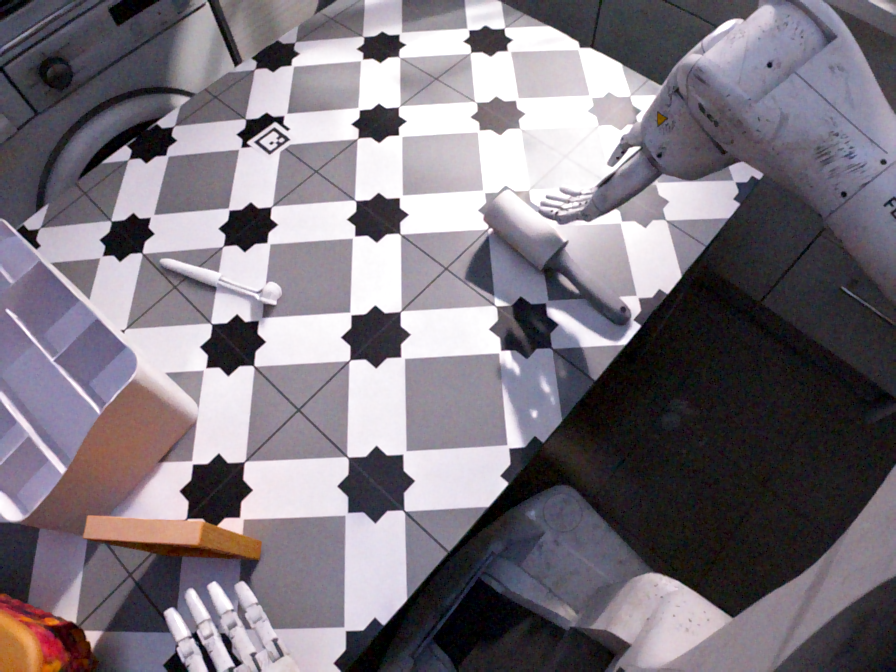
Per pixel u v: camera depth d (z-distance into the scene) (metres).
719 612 0.287
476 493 0.617
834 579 0.100
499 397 0.663
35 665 0.420
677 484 1.326
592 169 0.807
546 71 0.898
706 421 1.390
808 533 1.266
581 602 0.879
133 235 0.778
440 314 0.712
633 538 1.277
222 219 0.784
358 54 0.926
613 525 1.290
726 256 1.334
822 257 1.135
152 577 0.583
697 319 1.512
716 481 1.326
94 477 0.556
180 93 1.108
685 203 0.779
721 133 0.402
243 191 0.805
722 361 1.458
